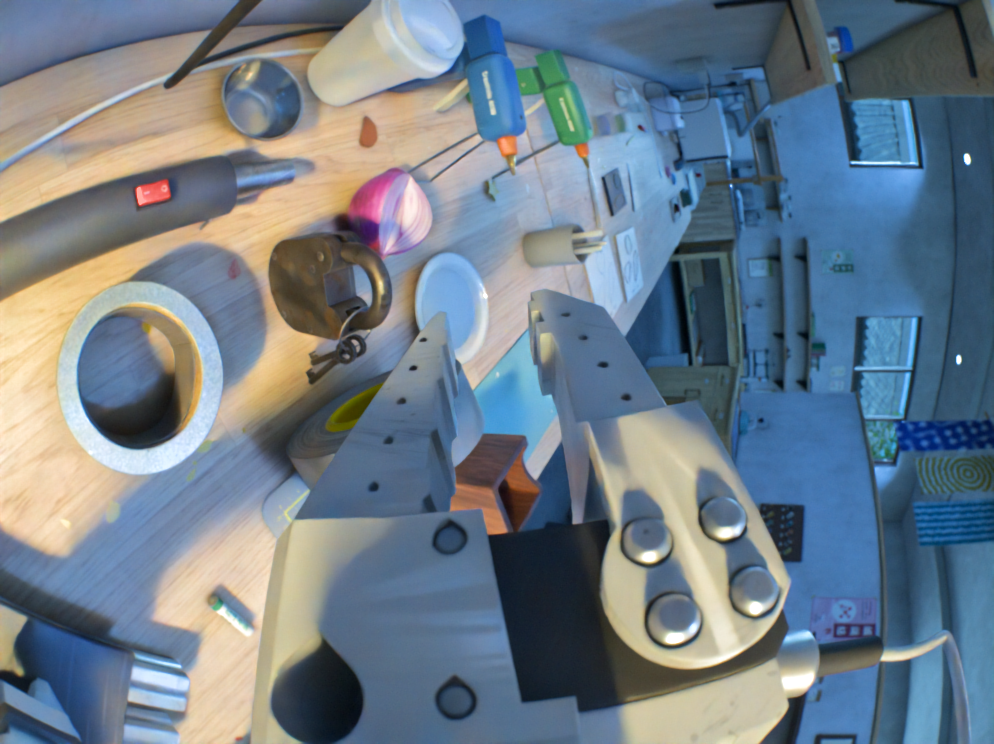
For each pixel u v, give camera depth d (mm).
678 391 3328
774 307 4940
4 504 135
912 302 3869
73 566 170
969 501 1822
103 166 188
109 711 139
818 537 2259
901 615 3829
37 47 106
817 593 1937
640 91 1260
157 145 220
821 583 1979
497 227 565
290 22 295
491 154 553
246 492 290
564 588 52
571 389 81
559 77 443
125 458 175
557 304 106
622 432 60
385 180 336
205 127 248
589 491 68
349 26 272
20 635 106
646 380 81
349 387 376
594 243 592
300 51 301
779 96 1026
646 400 76
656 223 1271
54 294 172
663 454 56
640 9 522
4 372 143
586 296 800
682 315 5474
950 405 3589
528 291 628
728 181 2833
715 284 5211
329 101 334
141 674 172
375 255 258
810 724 1306
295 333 331
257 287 301
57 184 162
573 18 535
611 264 900
